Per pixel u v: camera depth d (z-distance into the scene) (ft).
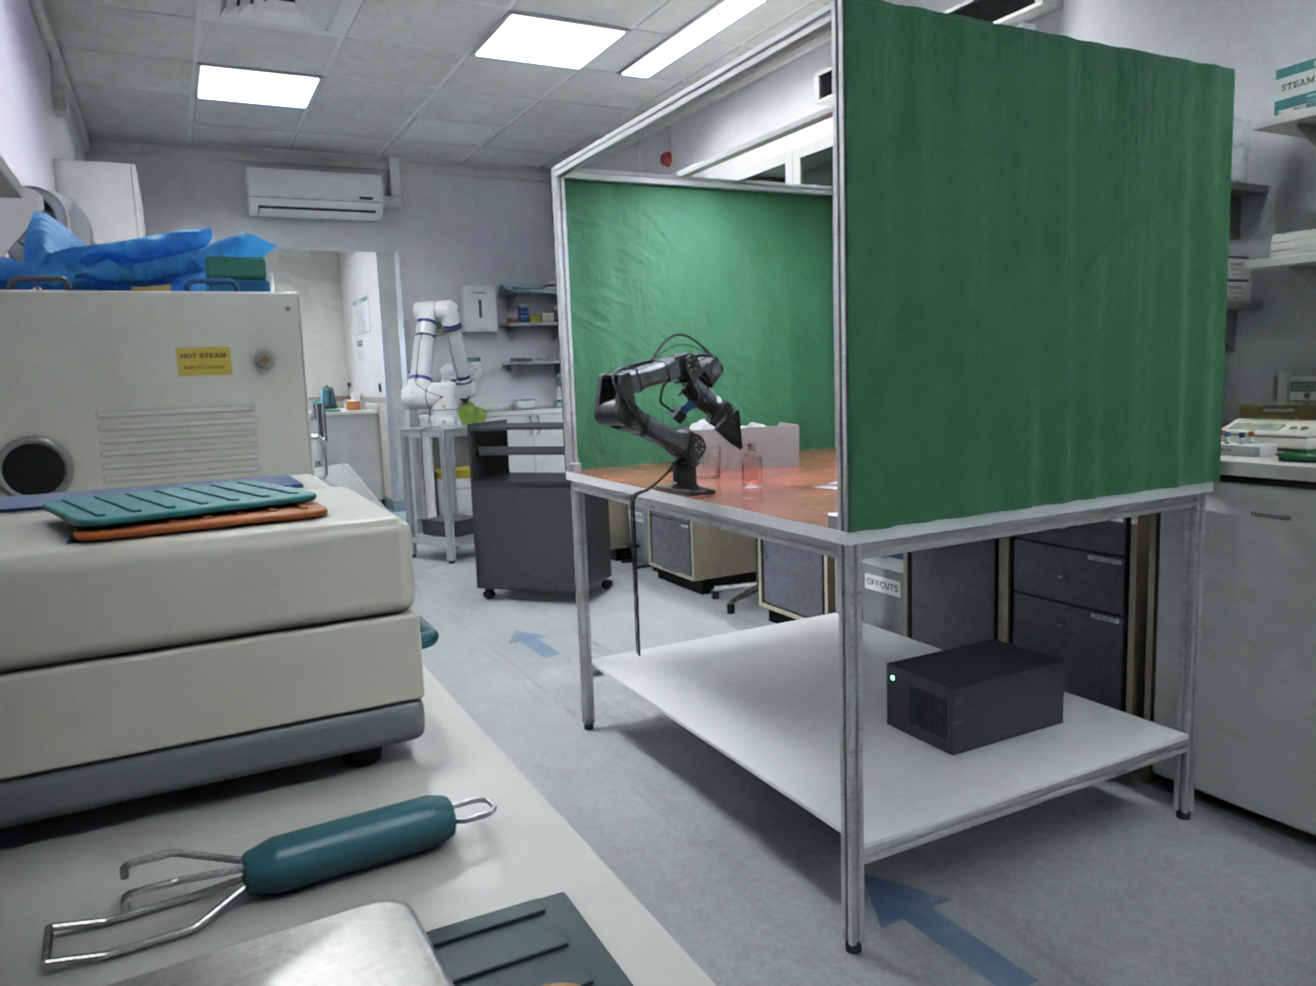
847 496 5.529
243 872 1.523
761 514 6.376
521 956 1.339
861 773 5.837
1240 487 7.205
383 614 2.027
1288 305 8.623
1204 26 9.071
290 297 4.508
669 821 7.820
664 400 10.097
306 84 16.000
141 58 14.568
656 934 1.417
